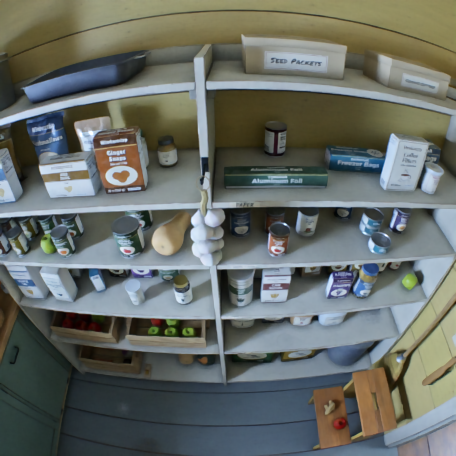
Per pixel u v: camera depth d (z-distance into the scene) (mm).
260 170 867
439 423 948
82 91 650
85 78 614
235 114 1018
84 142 924
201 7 747
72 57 814
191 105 990
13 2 587
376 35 787
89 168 816
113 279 1361
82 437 1435
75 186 843
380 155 947
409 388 1315
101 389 1746
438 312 1173
